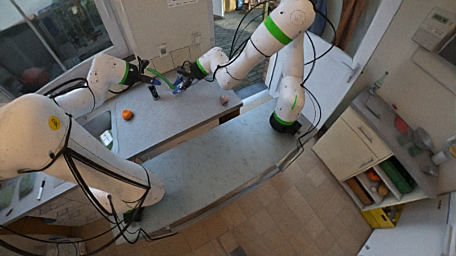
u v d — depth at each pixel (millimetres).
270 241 1111
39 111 102
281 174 1501
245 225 1216
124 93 975
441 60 414
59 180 561
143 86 1008
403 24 540
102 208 196
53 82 646
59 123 133
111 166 246
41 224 694
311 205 1279
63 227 915
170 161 714
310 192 1361
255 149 750
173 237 1136
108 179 237
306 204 1291
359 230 1030
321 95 1386
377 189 966
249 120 855
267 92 2218
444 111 476
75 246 810
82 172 174
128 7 617
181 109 864
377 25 603
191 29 952
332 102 1280
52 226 795
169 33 890
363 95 953
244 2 5292
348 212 1172
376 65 884
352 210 1177
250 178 663
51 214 608
